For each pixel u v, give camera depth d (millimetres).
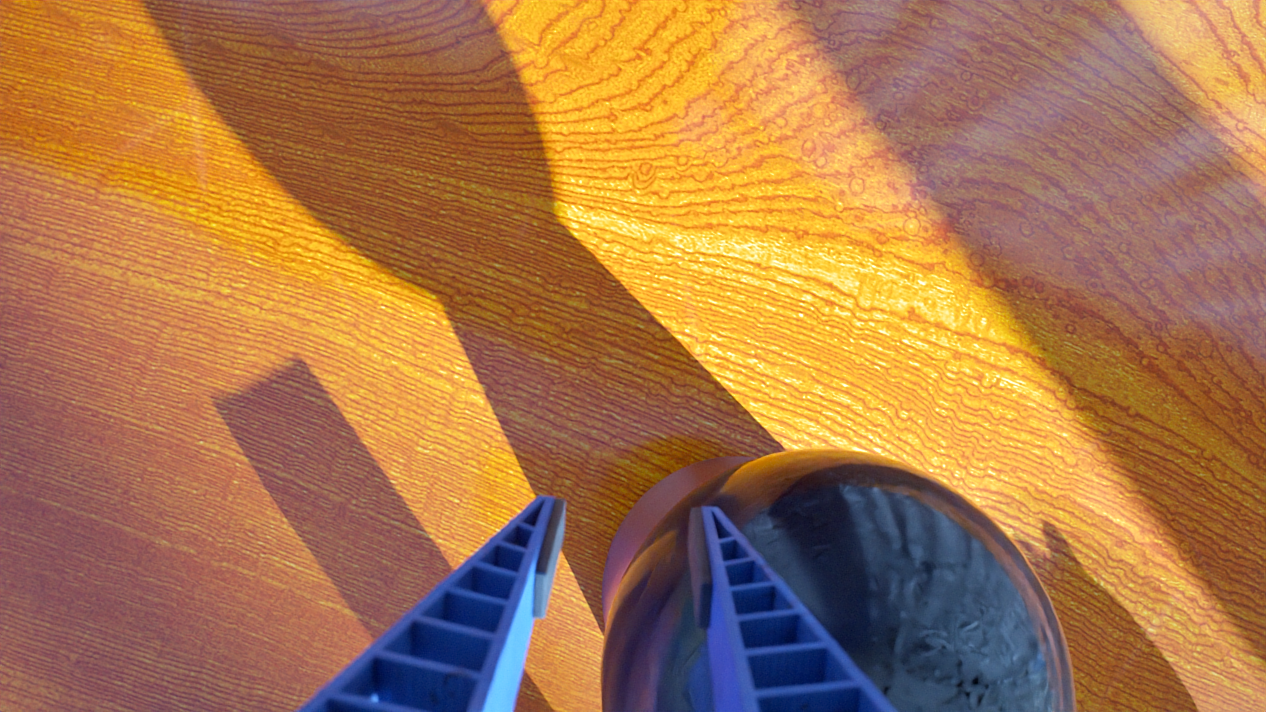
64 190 352
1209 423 390
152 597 343
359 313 359
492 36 374
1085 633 377
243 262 356
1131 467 385
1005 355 384
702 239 375
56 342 347
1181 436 389
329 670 347
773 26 386
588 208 372
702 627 139
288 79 364
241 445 351
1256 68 407
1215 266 397
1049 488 381
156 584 343
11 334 346
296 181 361
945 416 379
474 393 361
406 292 362
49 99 354
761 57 384
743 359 373
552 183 371
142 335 350
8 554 339
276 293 357
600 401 366
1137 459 386
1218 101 404
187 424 349
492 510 358
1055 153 394
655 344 370
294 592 348
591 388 366
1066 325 388
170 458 348
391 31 370
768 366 373
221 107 361
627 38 379
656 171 376
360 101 366
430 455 357
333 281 359
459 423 359
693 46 382
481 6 374
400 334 360
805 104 385
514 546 141
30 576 339
